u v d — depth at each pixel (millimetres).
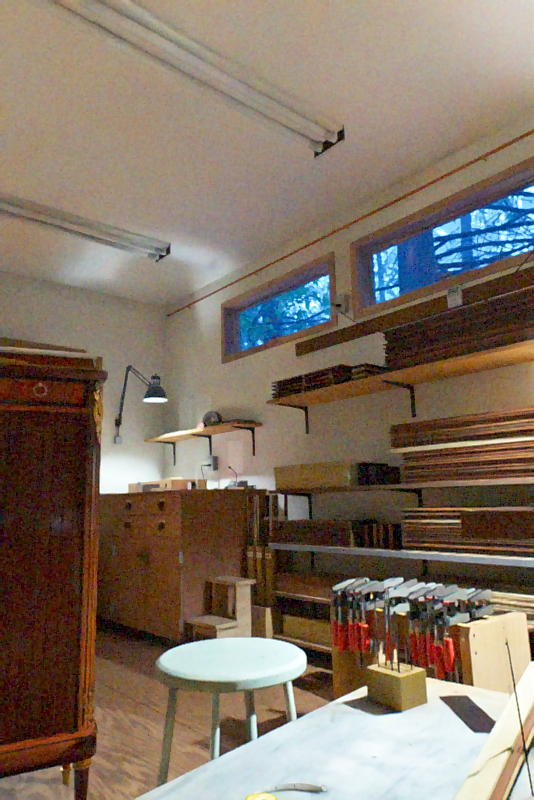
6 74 2297
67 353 1677
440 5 2031
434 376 2744
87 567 1585
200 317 4555
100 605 3977
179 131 2663
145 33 2033
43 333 4282
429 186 2987
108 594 3902
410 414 2940
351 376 3058
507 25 2127
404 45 2201
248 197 3250
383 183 3146
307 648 3270
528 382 2491
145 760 1911
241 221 3524
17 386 1591
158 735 2110
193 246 3849
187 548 3298
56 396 1629
